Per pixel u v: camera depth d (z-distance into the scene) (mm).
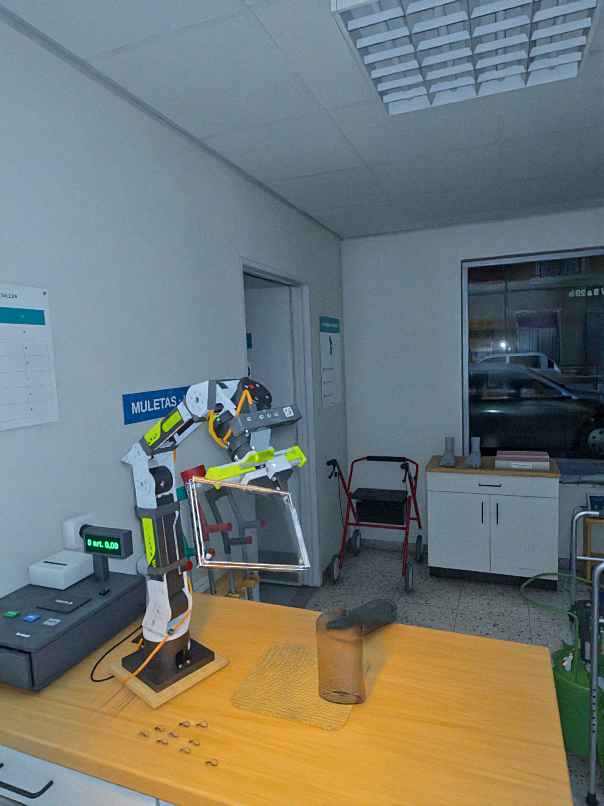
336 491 3782
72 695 1007
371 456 3886
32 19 1286
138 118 1725
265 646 1150
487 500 3279
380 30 1317
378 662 1075
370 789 764
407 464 3228
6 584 1264
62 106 1426
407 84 1541
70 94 1453
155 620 1035
